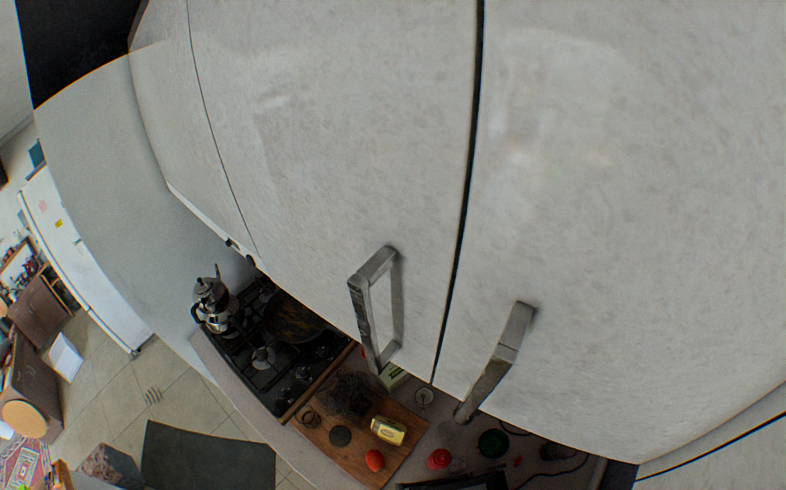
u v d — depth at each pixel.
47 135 0.271
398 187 0.147
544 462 0.562
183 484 0.897
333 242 0.222
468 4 0.074
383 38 0.101
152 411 1.274
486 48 0.082
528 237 0.117
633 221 0.081
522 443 0.629
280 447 0.647
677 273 0.075
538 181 0.100
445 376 0.247
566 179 0.092
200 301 0.780
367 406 0.744
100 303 1.274
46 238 0.768
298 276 0.322
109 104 0.448
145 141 0.610
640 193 0.075
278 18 0.122
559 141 0.086
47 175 0.695
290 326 0.928
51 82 0.209
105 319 1.321
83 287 1.121
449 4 0.078
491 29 0.076
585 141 0.080
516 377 0.181
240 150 0.237
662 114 0.055
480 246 0.136
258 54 0.148
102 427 0.948
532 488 0.503
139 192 0.647
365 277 0.161
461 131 0.108
